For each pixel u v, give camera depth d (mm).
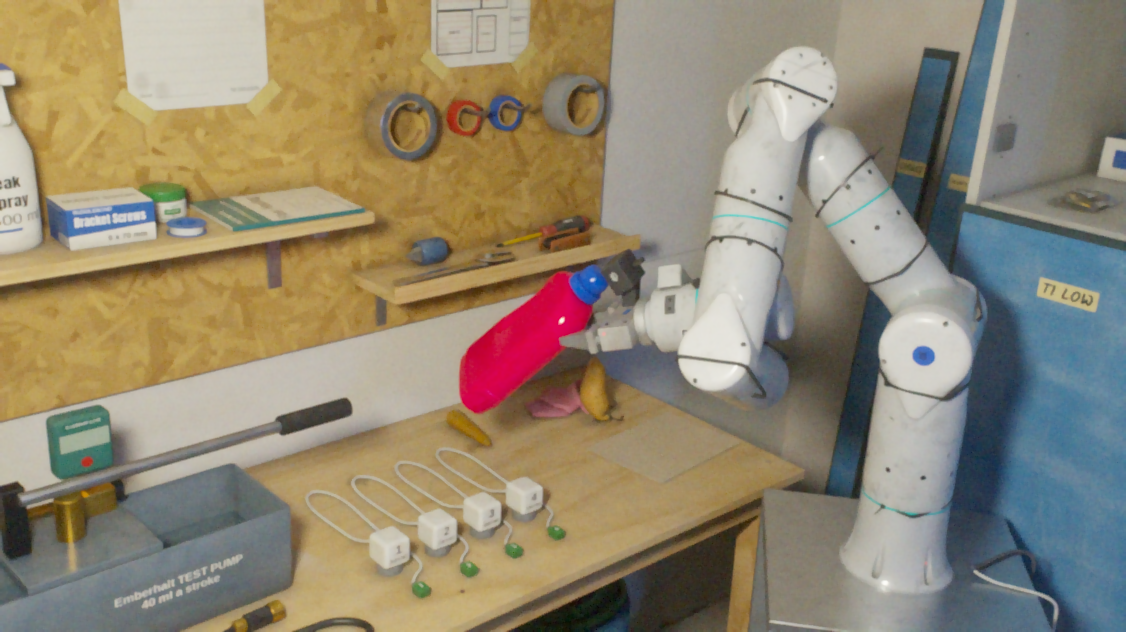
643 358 2698
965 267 2017
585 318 1846
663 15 2419
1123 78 2193
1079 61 2075
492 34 2130
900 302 1760
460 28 2082
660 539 1952
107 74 1723
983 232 1981
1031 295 1943
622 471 2134
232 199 1873
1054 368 1941
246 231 1747
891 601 1759
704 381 1590
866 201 1718
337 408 1781
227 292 1943
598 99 2263
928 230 2626
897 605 1751
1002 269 1970
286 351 2048
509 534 1911
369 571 1809
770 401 1731
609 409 2370
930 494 1742
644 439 2250
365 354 2183
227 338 1968
